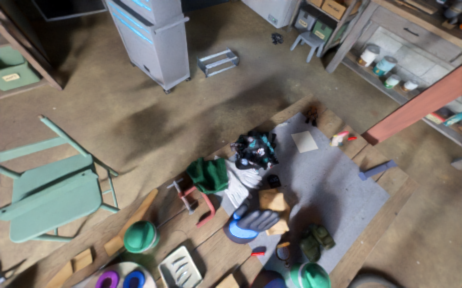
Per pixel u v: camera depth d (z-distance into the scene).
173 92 2.083
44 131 1.683
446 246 1.585
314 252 0.667
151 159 1.665
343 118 2.181
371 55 2.294
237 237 0.645
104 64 2.175
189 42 2.563
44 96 1.865
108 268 0.603
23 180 1.056
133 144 1.717
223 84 2.233
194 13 2.943
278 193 0.740
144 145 1.724
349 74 2.612
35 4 2.281
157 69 1.822
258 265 0.667
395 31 1.848
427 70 2.284
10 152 0.930
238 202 0.764
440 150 2.101
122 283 0.590
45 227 0.959
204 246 0.677
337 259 0.705
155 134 1.794
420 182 1.865
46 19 2.407
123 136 1.745
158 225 0.694
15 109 1.759
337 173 0.888
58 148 1.620
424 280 1.440
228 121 1.970
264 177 0.836
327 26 2.482
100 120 1.802
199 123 1.915
